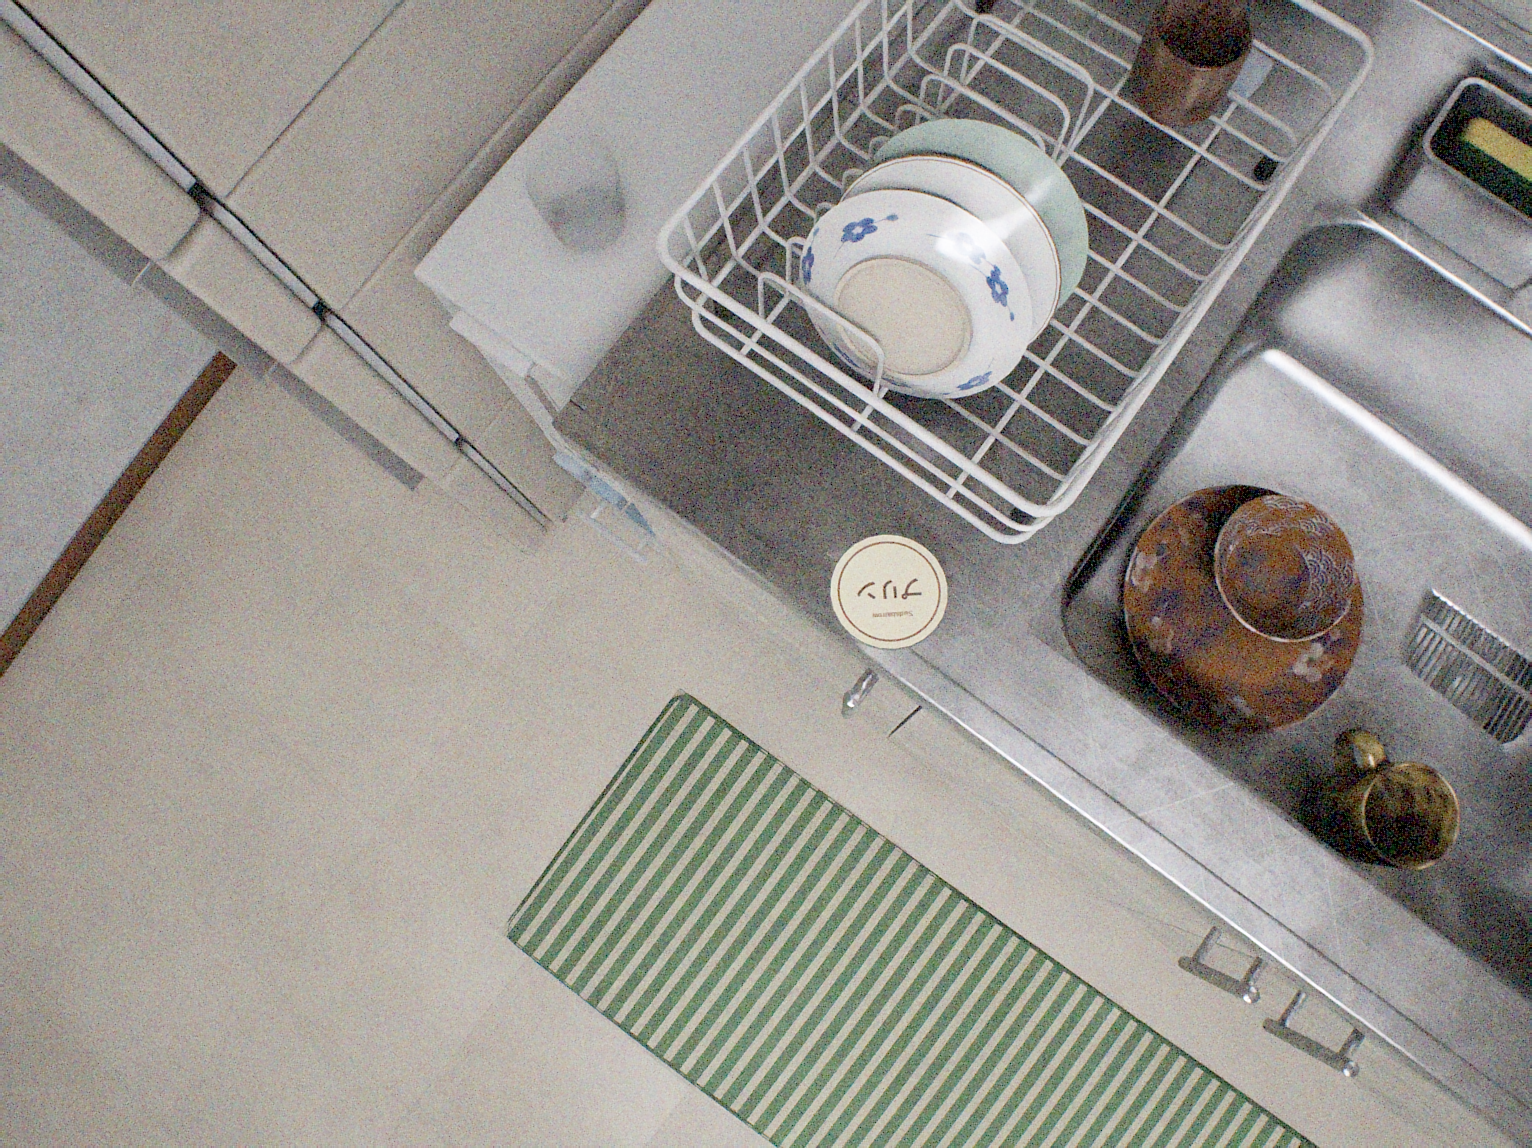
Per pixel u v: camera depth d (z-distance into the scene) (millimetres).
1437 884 834
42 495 1548
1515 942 820
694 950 1528
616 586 1635
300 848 1601
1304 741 864
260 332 794
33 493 1529
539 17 829
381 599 1660
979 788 1190
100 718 1663
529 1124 1505
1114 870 997
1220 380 916
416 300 945
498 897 1567
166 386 1644
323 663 1649
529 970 1545
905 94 751
